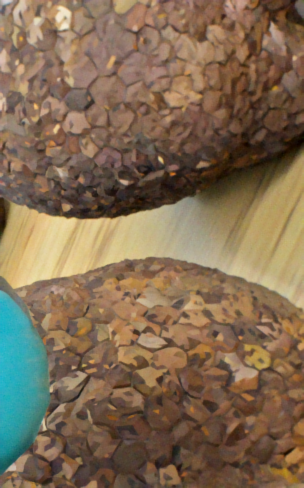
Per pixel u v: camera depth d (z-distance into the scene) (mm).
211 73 166
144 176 175
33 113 170
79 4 166
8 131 173
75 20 165
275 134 177
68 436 140
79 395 141
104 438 139
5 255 284
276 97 174
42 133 171
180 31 164
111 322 146
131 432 139
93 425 139
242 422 143
